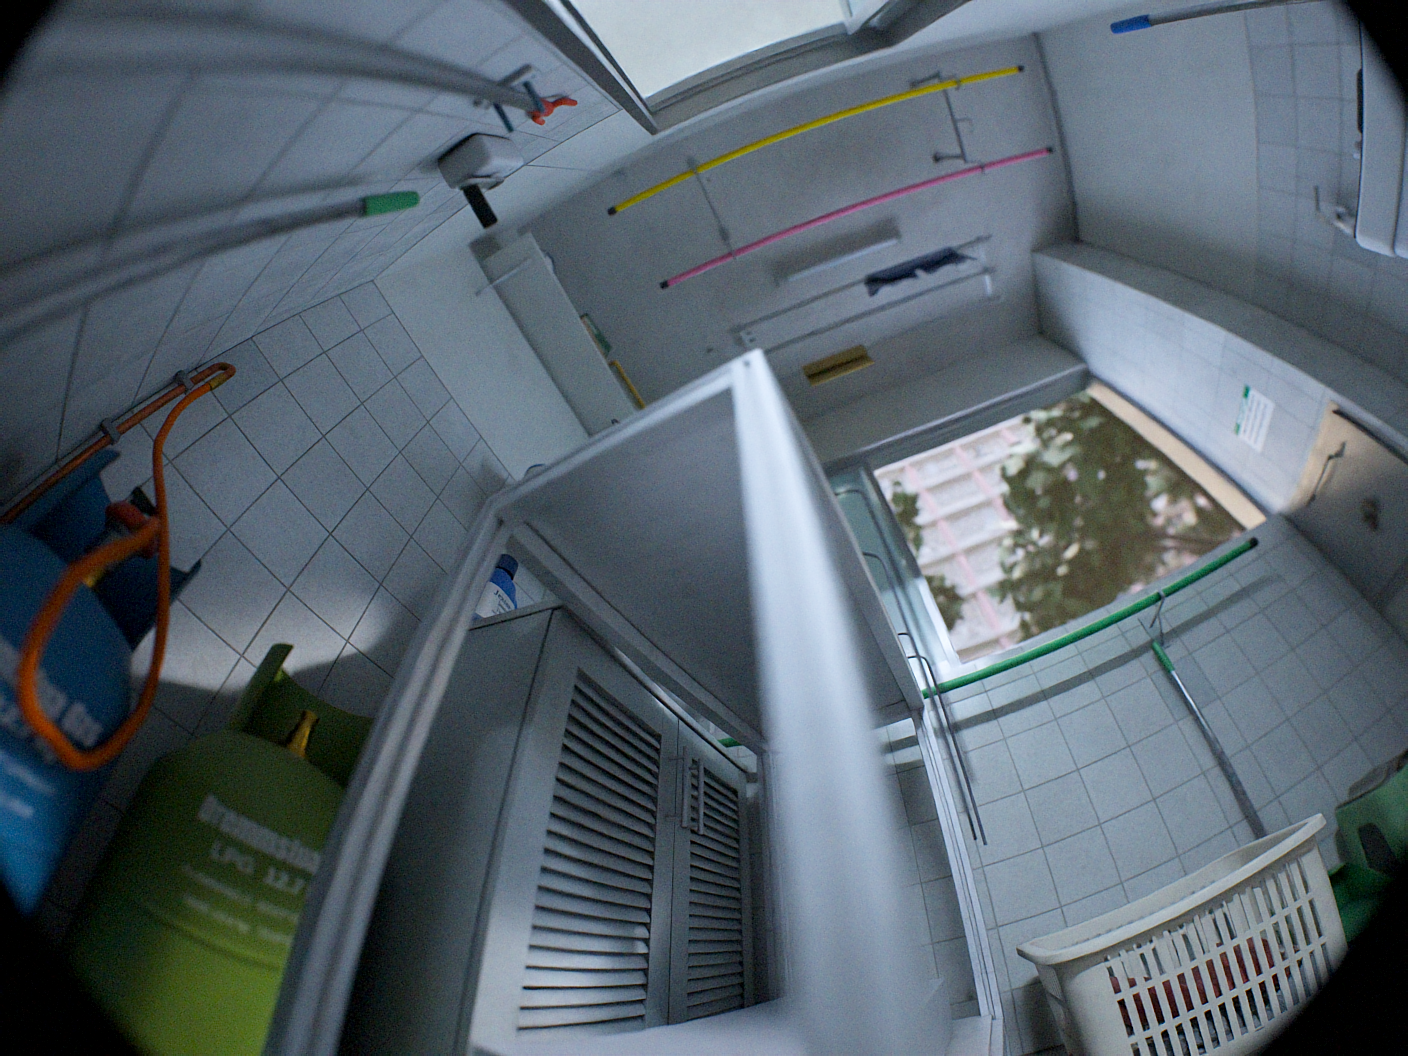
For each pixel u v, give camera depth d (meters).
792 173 1.803
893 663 0.814
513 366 1.602
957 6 0.691
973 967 0.477
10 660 0.109
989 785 0.878
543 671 0.630
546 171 1.075
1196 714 0.669
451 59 0.306
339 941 0.192
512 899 0.385
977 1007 0.497
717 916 0.733
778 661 0.212
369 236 0.672
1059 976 0.321
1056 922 0.558
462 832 0.448
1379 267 0.386
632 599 0.754
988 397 1.986
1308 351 0.661
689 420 0.517
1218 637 0.768
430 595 0.937
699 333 2.268
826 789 0.159
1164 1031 0.186
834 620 0.212
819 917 0.116
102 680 0.193
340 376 0.861
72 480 0.222
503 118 0.454
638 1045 0.246
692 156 1.766
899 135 1.662
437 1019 0.251
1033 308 2.090
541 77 0.463
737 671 0.884
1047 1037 0.377
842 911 0.118
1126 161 1.213
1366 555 0.489
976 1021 0.384
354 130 0.319
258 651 0.527
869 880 0.118
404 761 0.332
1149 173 1.128
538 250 1.545
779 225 1.947
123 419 0.392
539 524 0.661
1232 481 1.037
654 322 2.235
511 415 1.497
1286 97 0.436
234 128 0.188
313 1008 0.139
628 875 0.594
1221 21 0.478
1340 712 0.418
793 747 0.174
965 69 1.435
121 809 0.235
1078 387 1.865
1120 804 0.667
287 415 0.708
